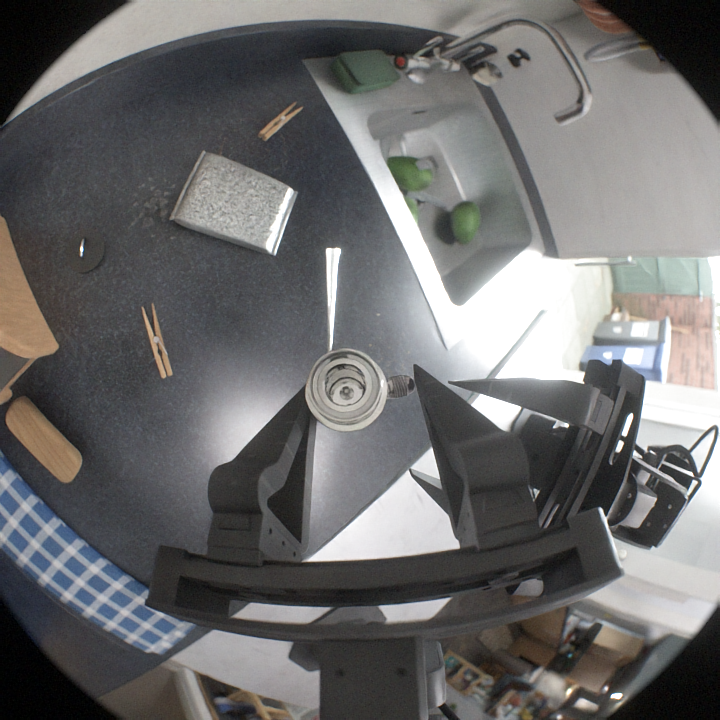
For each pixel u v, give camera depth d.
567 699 2.417
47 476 0.216
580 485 0.146
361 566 0.082
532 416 0.716
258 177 0.300
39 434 0.191
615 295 3.789
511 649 3.885
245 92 0.288
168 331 0.290
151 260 0.271
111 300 0.253
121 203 0.242
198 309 0.306
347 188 0.383
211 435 0.324
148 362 0.281
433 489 0.151
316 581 0.077
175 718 0.955
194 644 0.328
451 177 0.684
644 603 0.758
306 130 0.341
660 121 0.314
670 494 0.151
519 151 0.612
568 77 0.404
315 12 0.231
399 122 0.502
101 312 0.248
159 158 0.254
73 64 0.107
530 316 0.653
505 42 0.433
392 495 0.508
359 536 0.480
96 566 0.234
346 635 0.056
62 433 0.229
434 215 0.662
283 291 0.355
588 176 0.541
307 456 0.140
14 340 0.135
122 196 0.241
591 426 0.142
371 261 0.415
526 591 0.145
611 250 0.606
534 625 3.035
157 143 0.248
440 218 0.672
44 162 0.174
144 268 0.268
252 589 0.082
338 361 0.130
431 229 0.660
